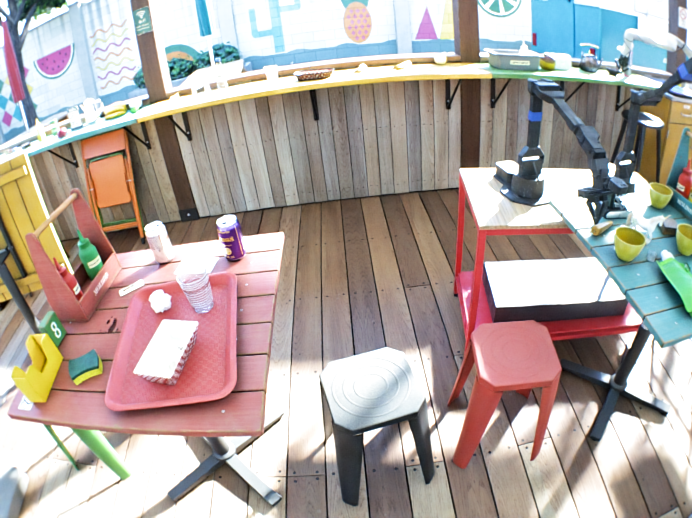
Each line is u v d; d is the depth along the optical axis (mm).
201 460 1407
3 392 1653
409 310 2040
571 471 1201
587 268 1737
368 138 2767
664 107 2246
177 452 1435
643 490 1042
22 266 1633
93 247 1099
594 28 4045
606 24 3893
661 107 2281
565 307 1589
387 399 1083
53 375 820
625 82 2145
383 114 2674
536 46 5631
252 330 935
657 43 1809
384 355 1216
